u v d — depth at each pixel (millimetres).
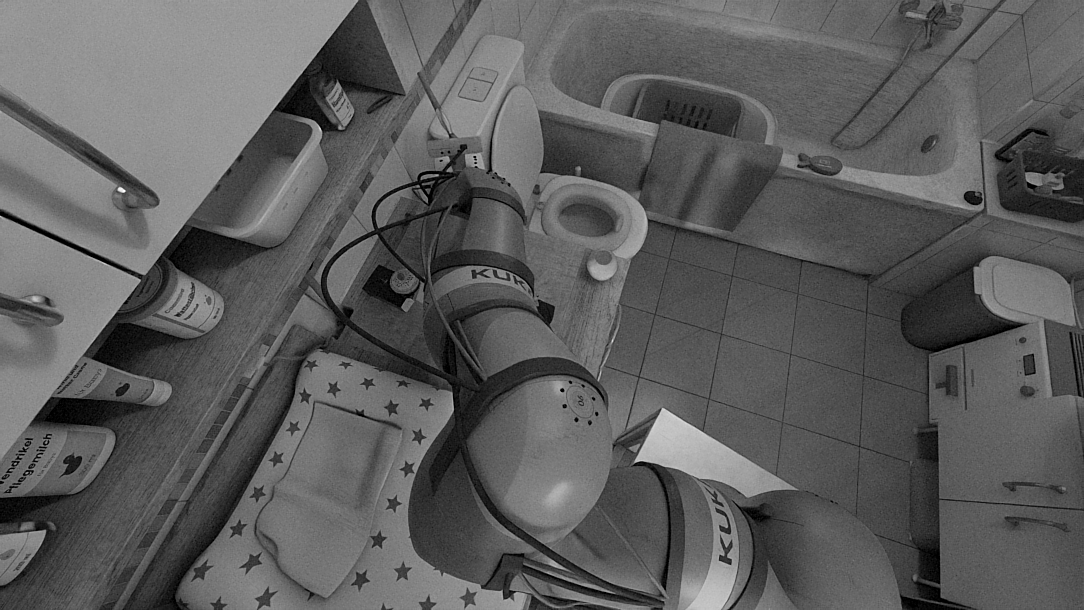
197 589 680
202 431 481
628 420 1709
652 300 1909
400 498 770
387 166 984
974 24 1548
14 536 400
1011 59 1469
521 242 551
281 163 616
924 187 1424
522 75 1276
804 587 436
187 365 503
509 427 292
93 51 265
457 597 709
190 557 733
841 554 446
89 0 257
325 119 651
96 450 448
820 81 1830
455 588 715
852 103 1855
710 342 1827
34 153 253
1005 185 1380
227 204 570
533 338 358
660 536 362
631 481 405
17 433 283
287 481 771
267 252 561
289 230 566
